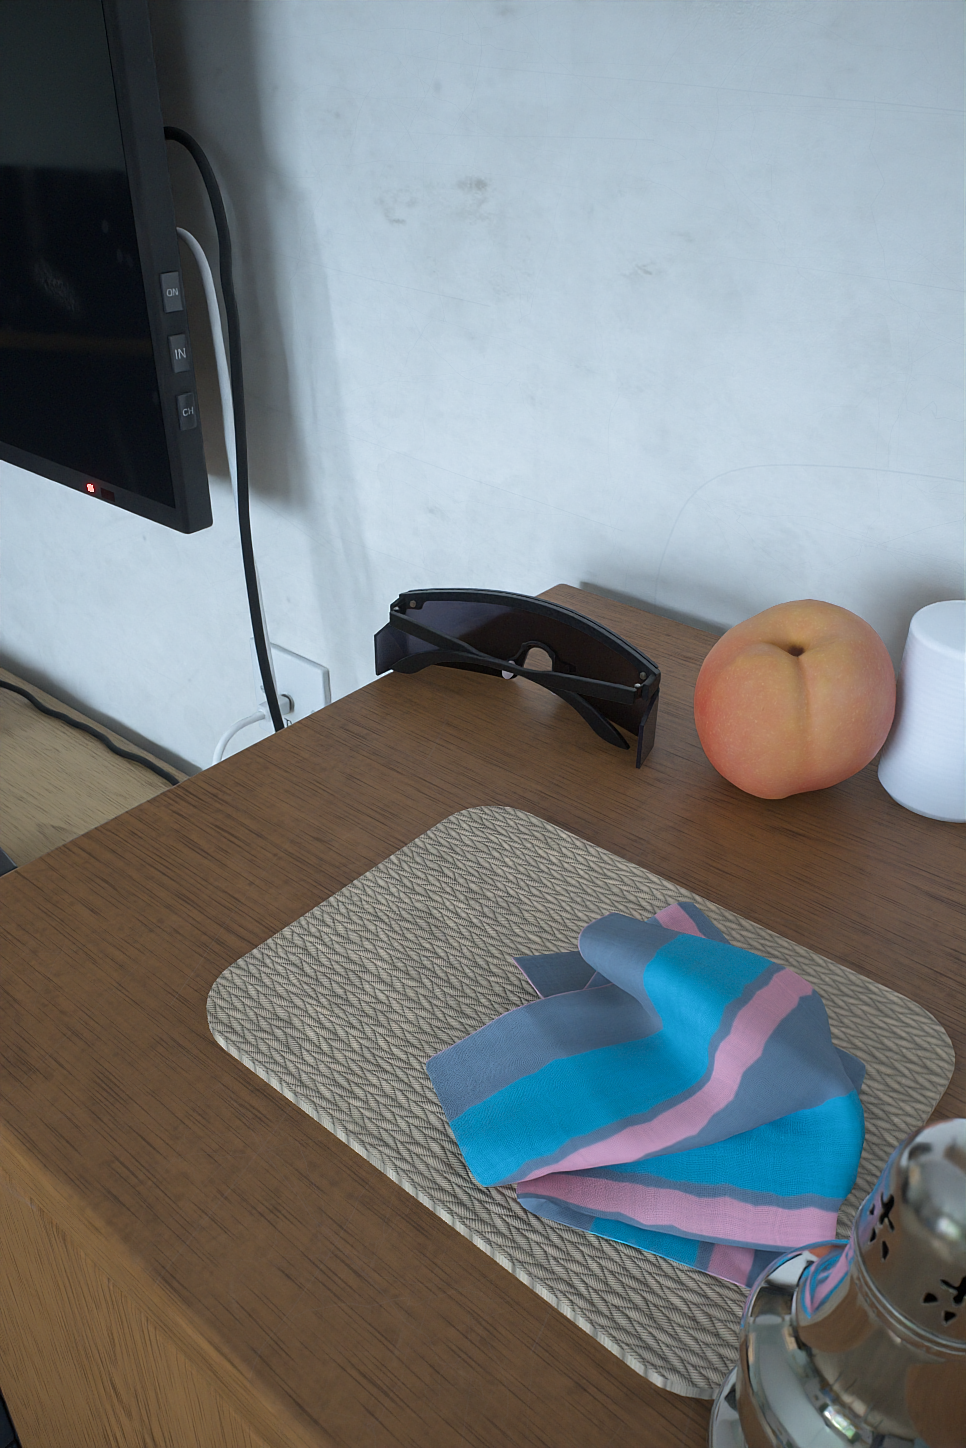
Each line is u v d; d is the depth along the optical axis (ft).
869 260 1.626
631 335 1.922
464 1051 1.120
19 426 2.686
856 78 1.546
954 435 1.646
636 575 2.117
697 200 1.755
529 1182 1.002
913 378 1.651
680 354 1.877
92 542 3.378
